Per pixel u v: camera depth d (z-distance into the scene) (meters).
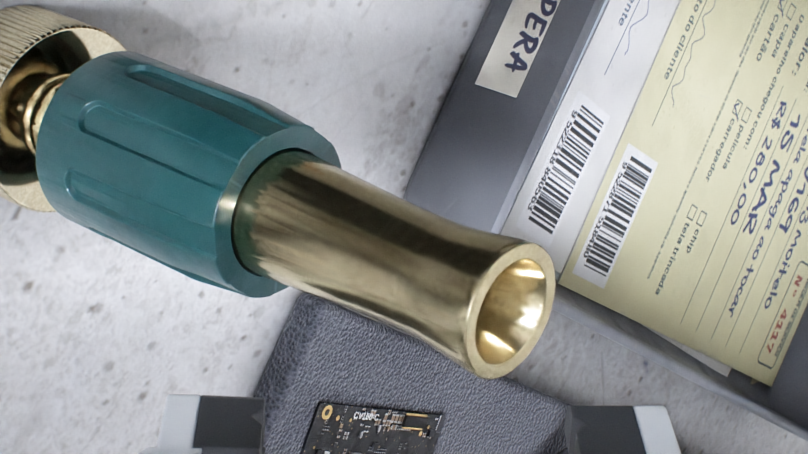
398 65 0.358
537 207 0.407
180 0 0.305
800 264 0.531
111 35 0.276
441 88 0.372
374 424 0.378
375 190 0.233
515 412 0.424
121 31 0.297
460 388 0.401
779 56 0.476
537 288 0.225
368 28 0.347
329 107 0.346
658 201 0.450
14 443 0.309
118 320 0.319
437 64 0.368
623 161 0.430
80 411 0.319
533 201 0.405
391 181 0.369
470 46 0.373
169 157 0.242
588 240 0.429
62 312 0.308
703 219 0.472
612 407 0.252
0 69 0.263
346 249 0.227
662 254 0.461
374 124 0.358
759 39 0.464
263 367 0.356
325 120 0.346
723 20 0.445
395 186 0.371
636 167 0.436
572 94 0.403
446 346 0.218
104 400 0.323
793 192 0.510
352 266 0.226
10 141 0.267
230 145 0.238
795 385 0.546
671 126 0.442
